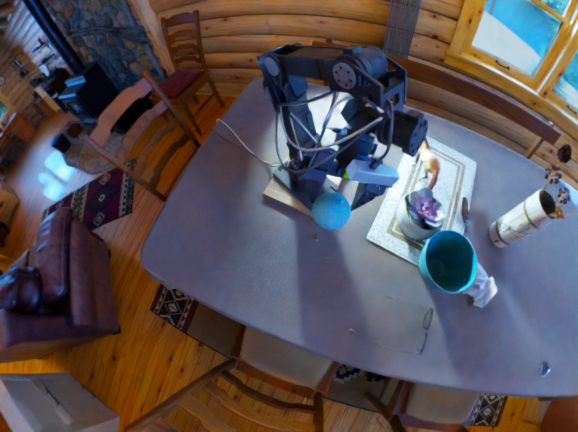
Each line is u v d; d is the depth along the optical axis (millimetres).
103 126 777
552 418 507
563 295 509
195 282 712
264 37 1461
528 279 575
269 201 800
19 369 1194
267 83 440
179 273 729
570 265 544
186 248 764
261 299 676
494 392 446
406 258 672
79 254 1149
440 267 642
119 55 1841
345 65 265
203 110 2183
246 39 1513
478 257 642
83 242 1227
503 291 581
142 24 1473
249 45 1558
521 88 872
